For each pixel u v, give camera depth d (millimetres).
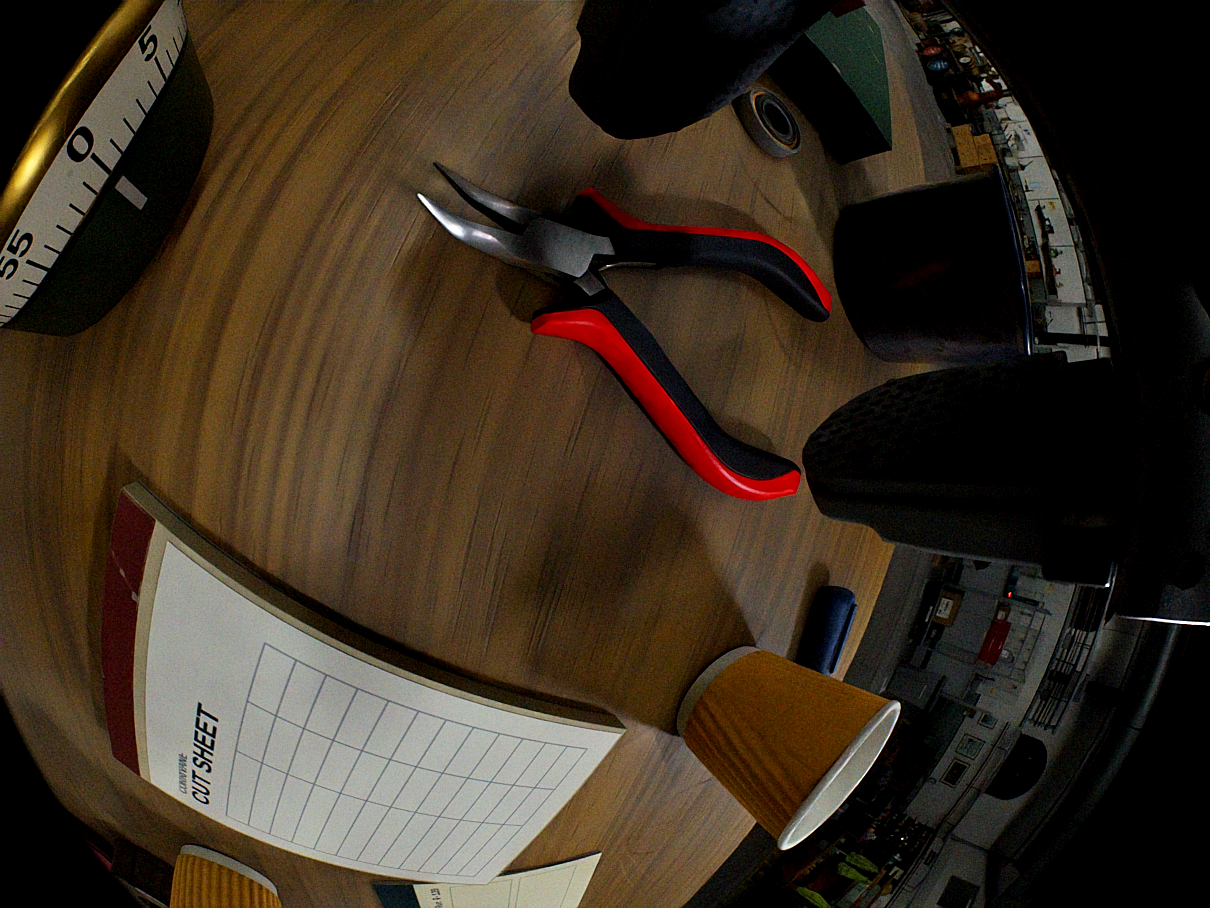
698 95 55
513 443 88
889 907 2264
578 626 102
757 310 122
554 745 93
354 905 62
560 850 111
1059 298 3775
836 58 100
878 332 143
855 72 108
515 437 88
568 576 99
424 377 77
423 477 79
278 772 53
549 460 93
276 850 51
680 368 108
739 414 122
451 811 78
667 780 133
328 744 61
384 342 72
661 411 95
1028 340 84
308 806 56
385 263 69
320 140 55
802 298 119
